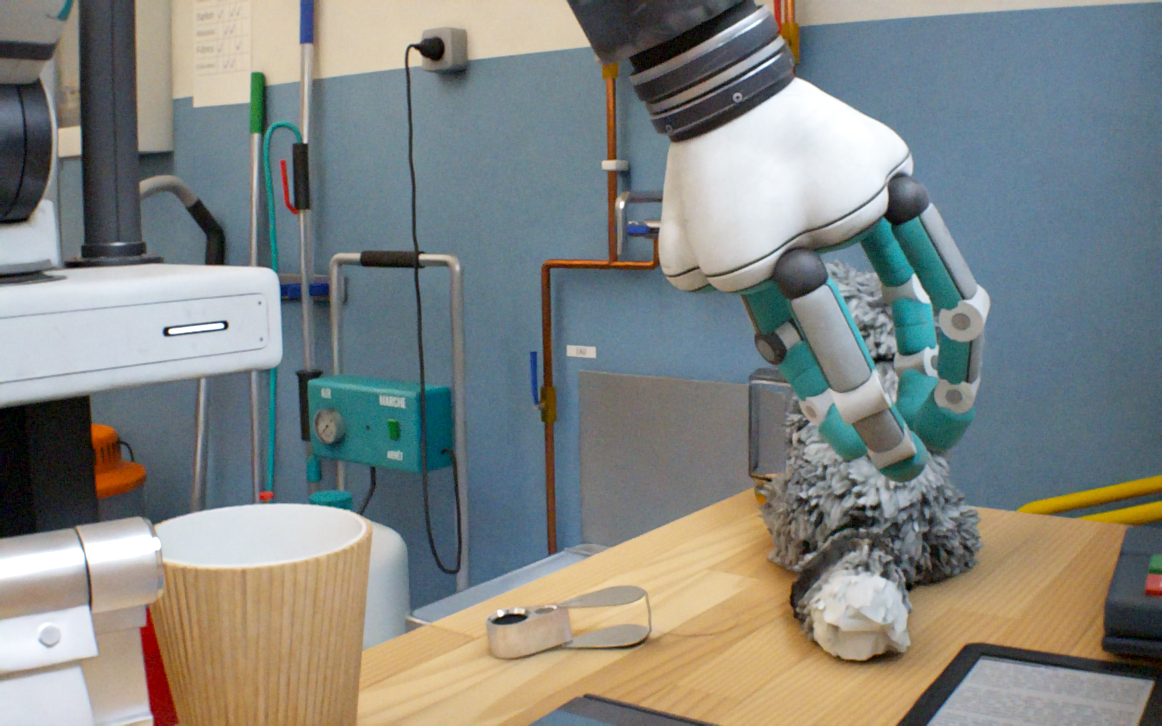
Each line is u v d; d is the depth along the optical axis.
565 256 2.047
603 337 2.018
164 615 0.479
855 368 0.431
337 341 2.182
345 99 2.323
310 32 2.322
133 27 1.023
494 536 2.210
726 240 0.431
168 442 2.799
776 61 0.435
